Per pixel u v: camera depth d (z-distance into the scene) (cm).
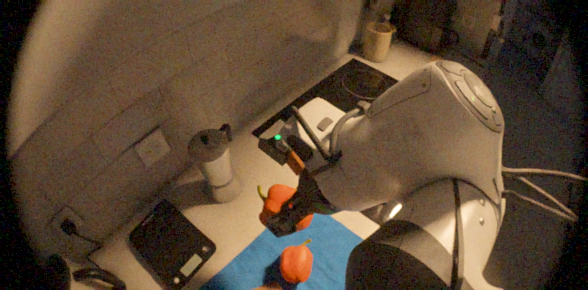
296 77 96.1
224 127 62.2
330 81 101.5
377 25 108.0
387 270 13.2
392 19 138.1
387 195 23.2
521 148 196.6
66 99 12.7
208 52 60.3
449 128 15.1
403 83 18.7
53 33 9.6
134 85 48.3
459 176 17.9
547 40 287.9
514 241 137.3
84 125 41.5
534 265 119.5
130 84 47.3
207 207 67.6
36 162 32.8
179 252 56.4
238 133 84.7
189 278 52.3
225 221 65.3
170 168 69.6
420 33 118.4
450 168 17.3
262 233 63.4
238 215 66.5
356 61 111.4
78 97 37.7
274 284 53.9
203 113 69.9
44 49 9.5
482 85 16.8
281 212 36.4
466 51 129.2
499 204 16.8
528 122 222.1
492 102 15.8
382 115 19.5
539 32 297.6
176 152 68.7
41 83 10.3
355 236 62.9
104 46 13.6
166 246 57.0
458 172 17.6
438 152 16.4
